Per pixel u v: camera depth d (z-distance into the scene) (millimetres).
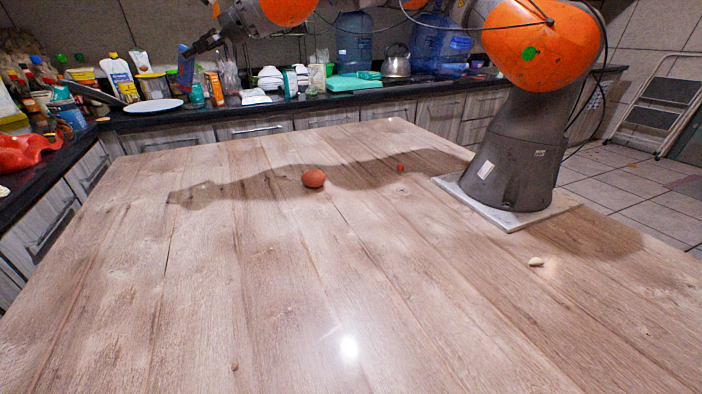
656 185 2233
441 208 738
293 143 1164
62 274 559
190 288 524
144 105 1439
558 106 626
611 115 2980
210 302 497
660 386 372
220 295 509
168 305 493
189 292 516
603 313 466
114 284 535
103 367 404
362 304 488
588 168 2508
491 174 702
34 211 782
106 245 632
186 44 1691
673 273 537
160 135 1355
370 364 402
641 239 622
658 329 441
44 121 1258
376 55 2189
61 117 1079
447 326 450
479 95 2025
